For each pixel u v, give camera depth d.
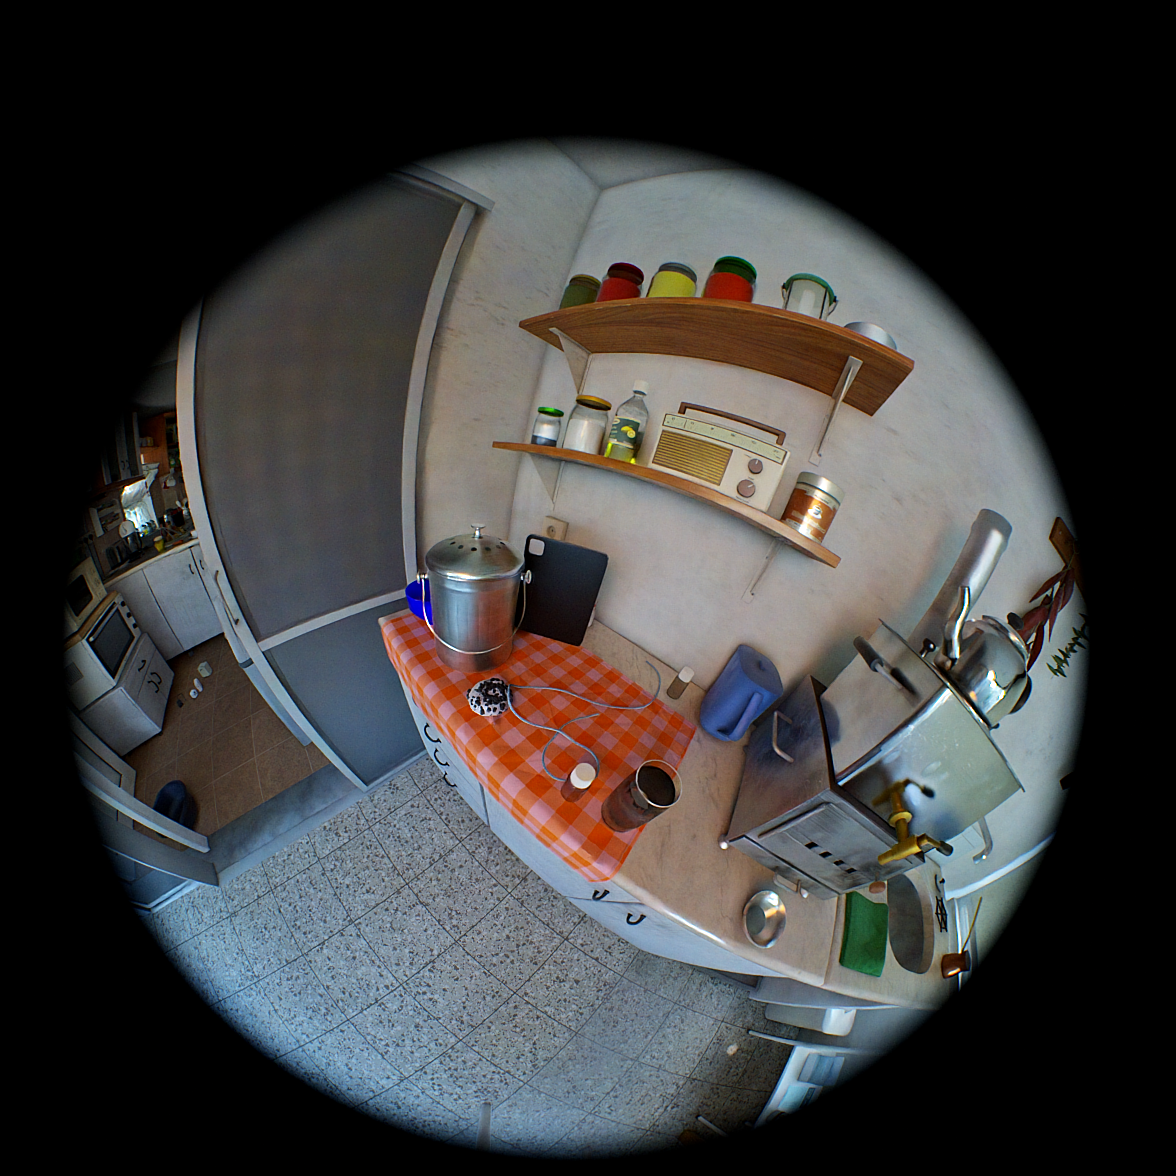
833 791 0.181
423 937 0.506
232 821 0.408
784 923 0.189
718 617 0.570
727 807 0.387
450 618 0.409
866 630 0.348
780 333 0.150
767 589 0.473
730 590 0.528
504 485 0.755
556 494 0.708
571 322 0.303
